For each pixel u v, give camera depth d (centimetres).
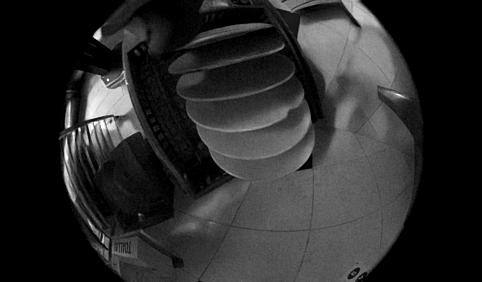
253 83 22.5
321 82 43.0
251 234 26.3
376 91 19.9
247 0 29.9
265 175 26.1
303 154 27.3
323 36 26.8
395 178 11.4
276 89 28.7
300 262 14.5
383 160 19.8
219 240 27.1
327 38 26.0
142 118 25.3
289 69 22.8
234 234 27.8
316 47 33.6
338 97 39.0
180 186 42.7
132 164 35.1
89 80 40.2
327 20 18.9
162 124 35.0
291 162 26.9
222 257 21.8
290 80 28.9
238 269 17.7
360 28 8.7
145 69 28.0
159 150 28.7
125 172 43.9
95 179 25.5
